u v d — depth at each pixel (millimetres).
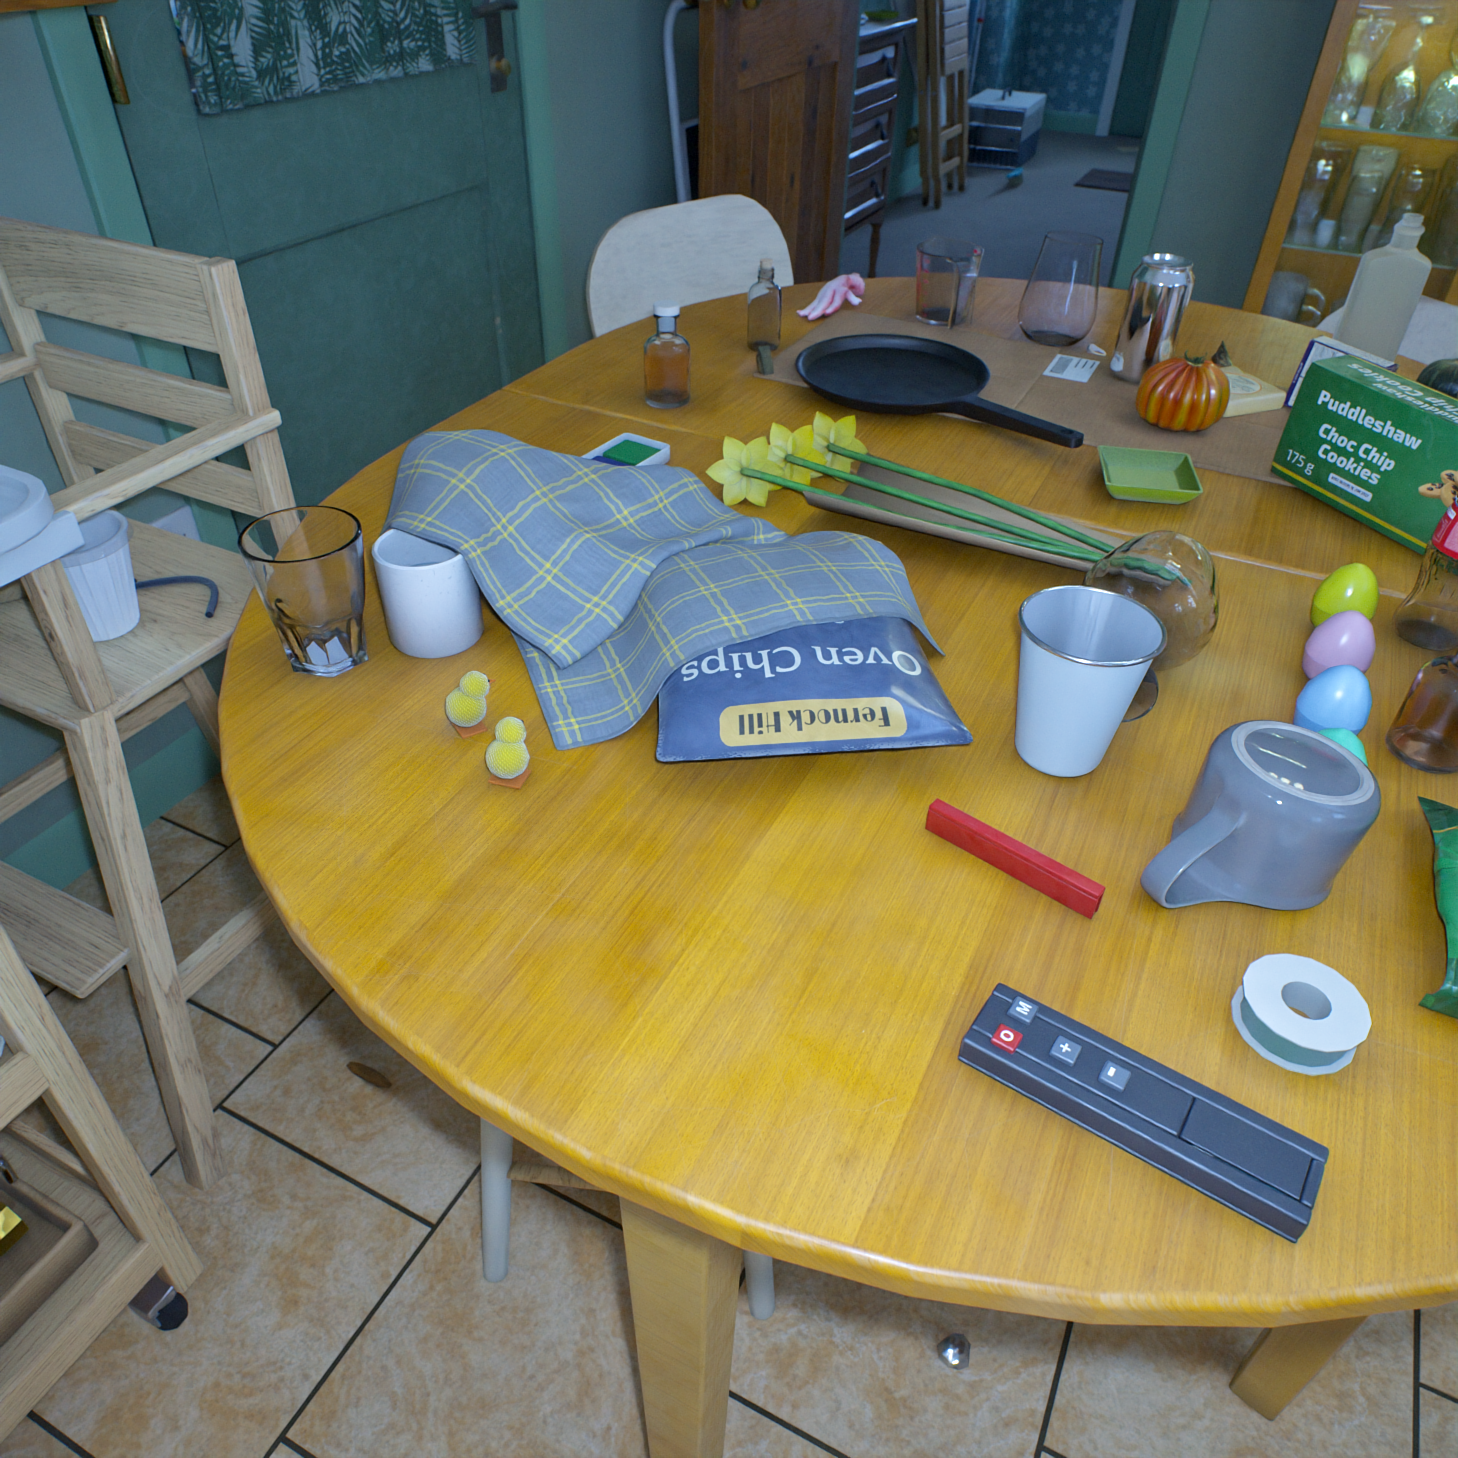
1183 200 2538
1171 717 761
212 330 1056
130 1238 1034
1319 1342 980
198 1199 1240
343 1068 1377
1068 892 613
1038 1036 530
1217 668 808
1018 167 5271
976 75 5890
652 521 880
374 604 854
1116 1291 454
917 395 1188
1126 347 1219
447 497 799
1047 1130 510
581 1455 1050
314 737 725
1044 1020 539
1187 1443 1068
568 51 2073
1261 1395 1071
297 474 1799
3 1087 807
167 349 1489
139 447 1213
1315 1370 1001
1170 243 2599
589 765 708
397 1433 1061
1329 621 768
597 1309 1155
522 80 1981
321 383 1787
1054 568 918
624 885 626
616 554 823
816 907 616
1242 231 2519
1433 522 929
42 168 1289
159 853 1664
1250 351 1342
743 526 896
